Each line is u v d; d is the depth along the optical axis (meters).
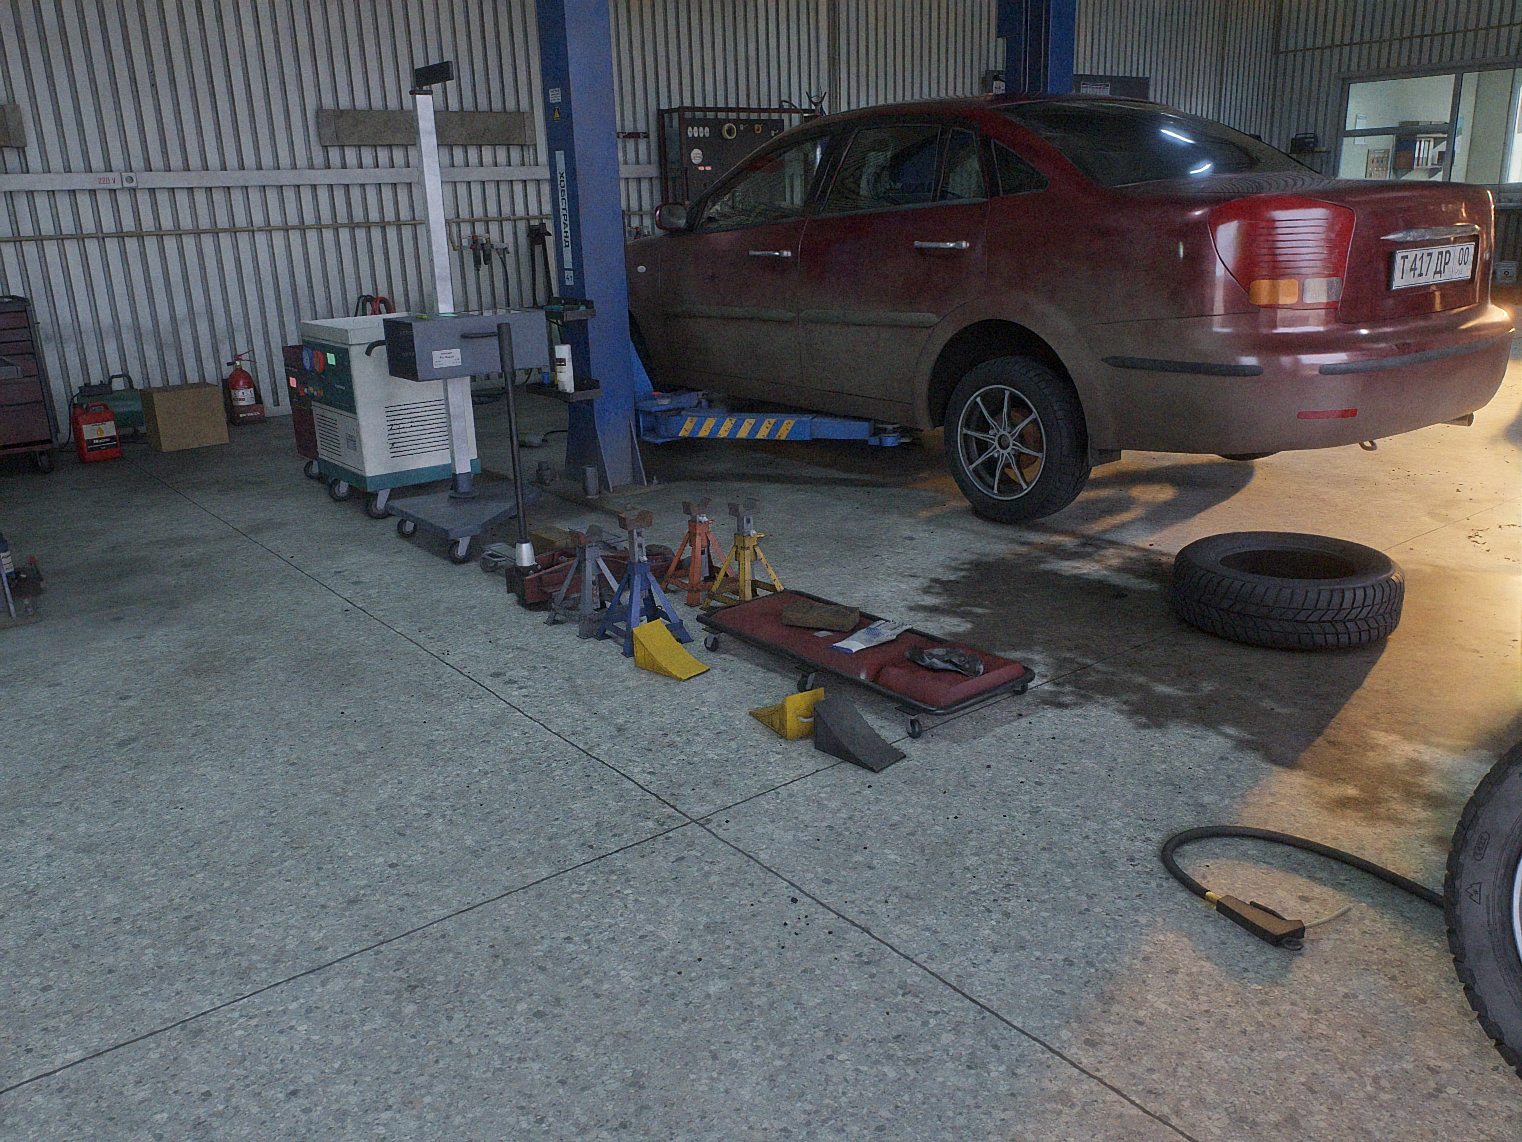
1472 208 4.013
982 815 2.430
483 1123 1.660
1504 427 5.928
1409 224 3.757
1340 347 3.610
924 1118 1.641
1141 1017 1.825
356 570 4.230
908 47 9.967
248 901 2.216
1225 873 2.197
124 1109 1.709
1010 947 2.004
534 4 7.991
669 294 5.792
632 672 3.229
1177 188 3.888
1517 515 4.410
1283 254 3.580
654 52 8.594
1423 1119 1.610
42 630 3.722
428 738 2.870
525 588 3.694
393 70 7.521
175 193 6.926
